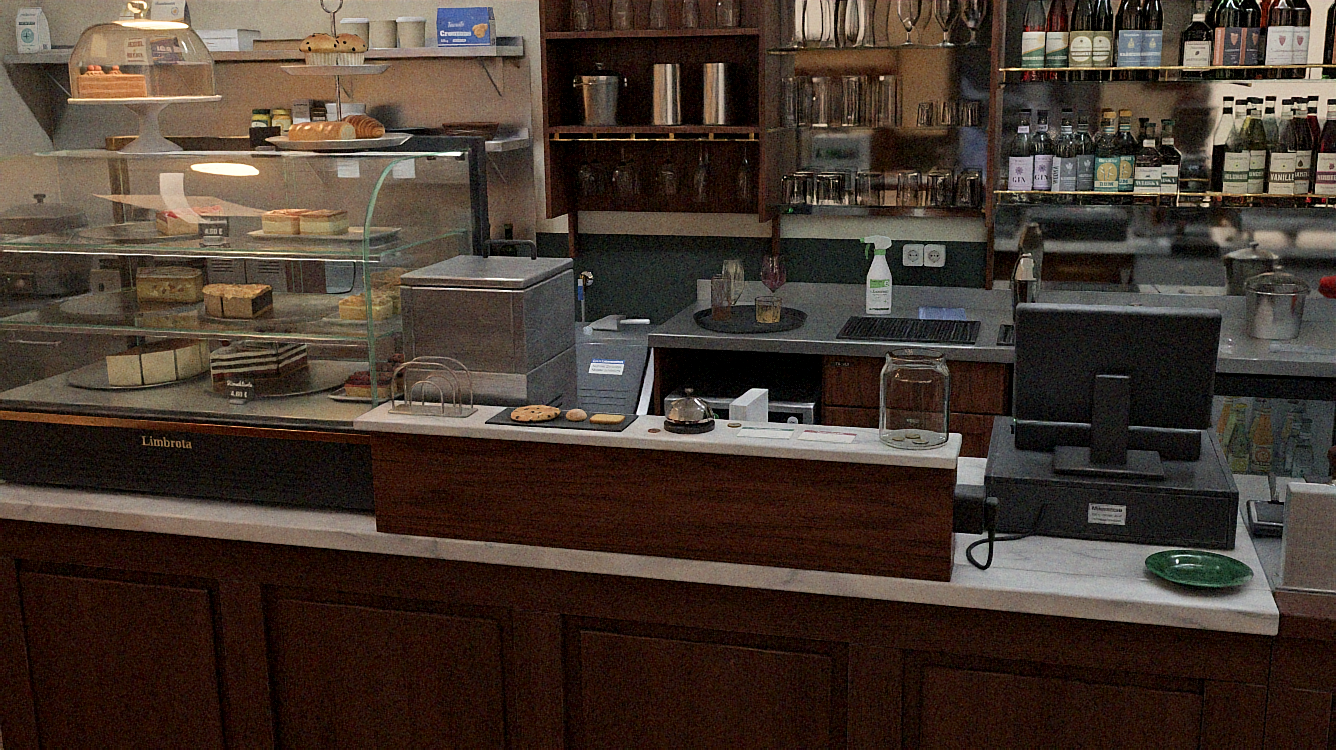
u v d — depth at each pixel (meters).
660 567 2.265
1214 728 2.117
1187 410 2.324
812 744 2.320
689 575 2.254
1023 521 2.335
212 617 2.616
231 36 4.716
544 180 4.749
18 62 4.944
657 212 4.662
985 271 4.404
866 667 2.254
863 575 2.174
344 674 2.553
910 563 2.147
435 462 2.341
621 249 4.727
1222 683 2.099
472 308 2.404
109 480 2.623
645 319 4.525
